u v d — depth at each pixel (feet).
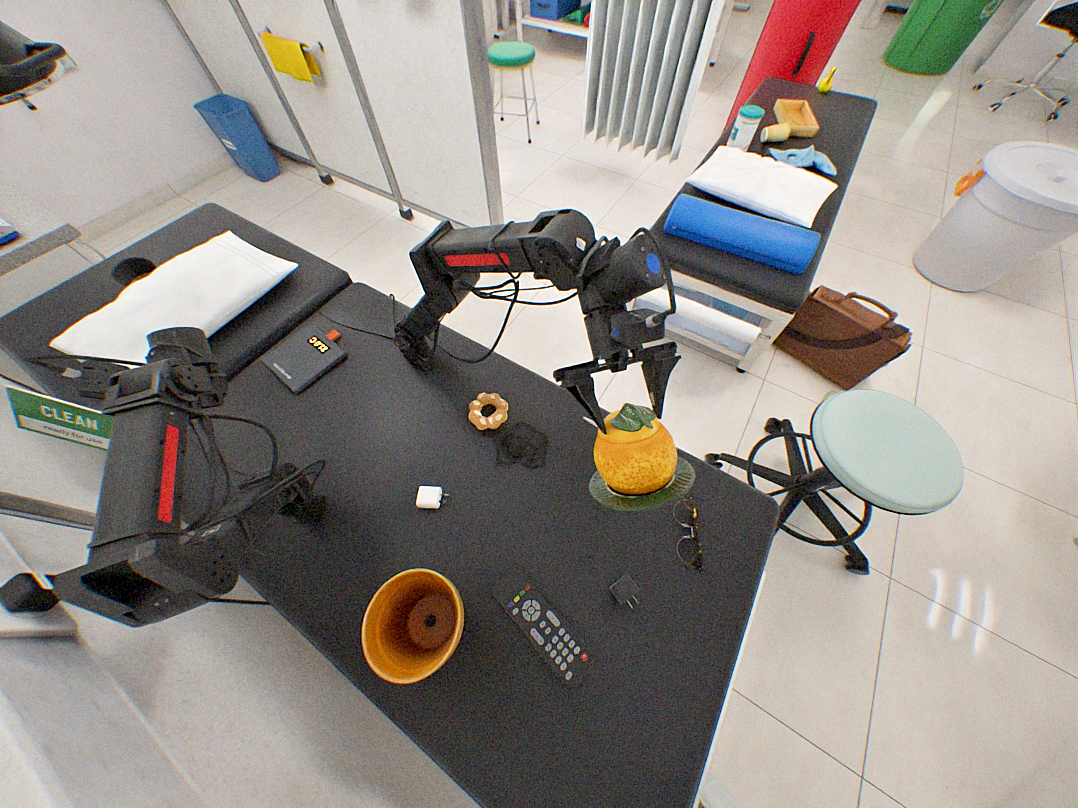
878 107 10.152
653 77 6.463
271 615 2.978
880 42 12.490
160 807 1.079
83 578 1.216
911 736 3.606
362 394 2.931
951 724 3.648
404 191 7.203
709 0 5.486
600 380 5.735
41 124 6.504
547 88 10.972
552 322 6.345
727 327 4.794
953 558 4.405
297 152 8.223
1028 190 5.163
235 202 8.220
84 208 7.351
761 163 5.426
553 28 11.538
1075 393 5.529
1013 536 4.523
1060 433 5.204
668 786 1.788
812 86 7.403
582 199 8.139
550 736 1.883
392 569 2.285
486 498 2.502
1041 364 5.799
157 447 1.398
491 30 11.662
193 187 8.537
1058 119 9.710
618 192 8.258
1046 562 4.373
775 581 4.302
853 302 5.097
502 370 3.030
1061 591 4.219
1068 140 9.174
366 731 2.423
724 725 3.662
